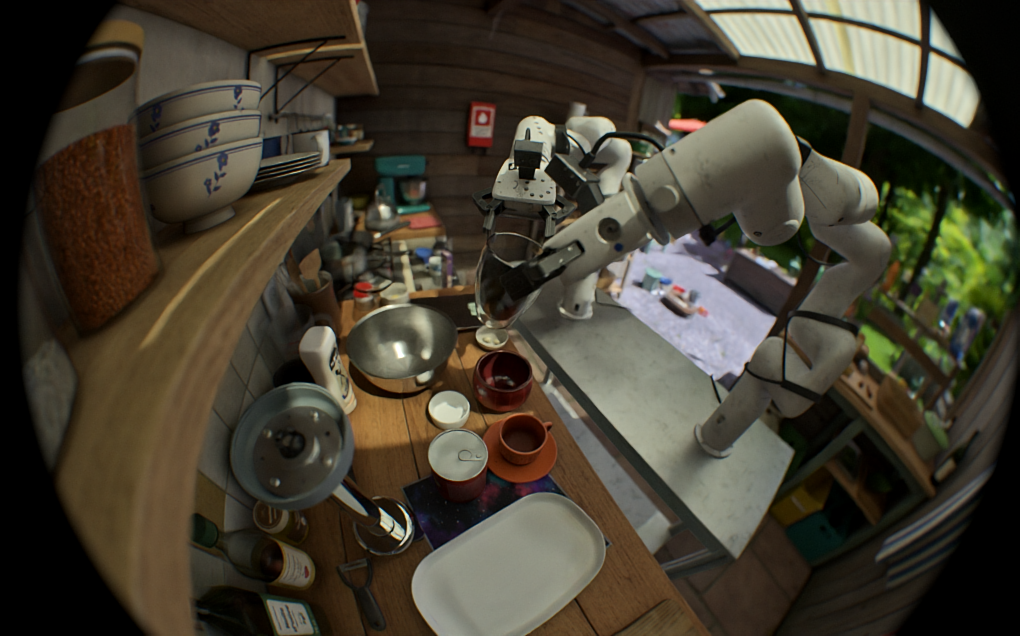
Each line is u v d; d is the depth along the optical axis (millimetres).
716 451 532
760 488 438
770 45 838
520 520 377
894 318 2979
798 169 135
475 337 762
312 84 759
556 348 820
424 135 1612
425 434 500
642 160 2406
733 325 2711
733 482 465
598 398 675
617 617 240
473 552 323
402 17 1096
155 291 86
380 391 565
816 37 485
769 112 126
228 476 233
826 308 328
